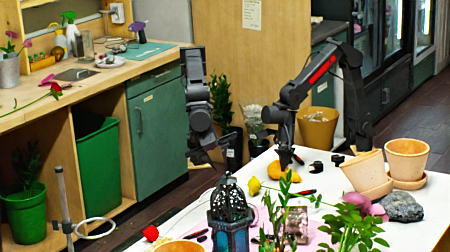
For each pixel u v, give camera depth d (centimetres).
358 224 177.6
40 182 361.9
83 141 355.9
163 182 413.0
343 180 233.0
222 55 438.8
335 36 431.2
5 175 386.4
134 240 376.6
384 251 190.4
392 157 221.3
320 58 232.9
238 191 179.8
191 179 445.8
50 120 349.5
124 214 396.1
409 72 560.3
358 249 192.1
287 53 411.7
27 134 363.6
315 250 192.7
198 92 208.1
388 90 514.7
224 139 214.4
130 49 404.8
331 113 409.0
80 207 358.2
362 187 212.1
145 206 411.4
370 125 246.9
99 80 350.6
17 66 346.9
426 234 197.5
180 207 410.5
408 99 565.4
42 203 352.9
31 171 350.9
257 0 411.6
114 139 376.1
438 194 219.9
